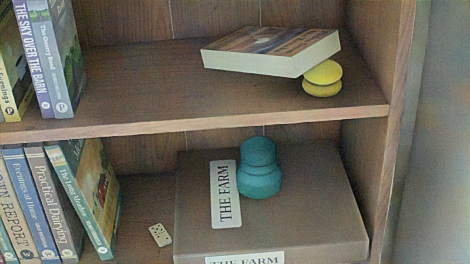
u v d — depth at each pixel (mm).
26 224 837
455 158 902
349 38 894
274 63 725
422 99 1041
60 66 689
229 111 726
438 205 993
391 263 1323
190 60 853
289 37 775
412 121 1094
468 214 861
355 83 772
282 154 1026
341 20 922
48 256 877
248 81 790
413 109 1078
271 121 726
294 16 913
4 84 699
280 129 1041
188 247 842
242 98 752
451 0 862
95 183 876
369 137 840
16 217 826
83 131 717
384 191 804
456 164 899
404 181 1184
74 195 808
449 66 898
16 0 638
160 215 976
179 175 989
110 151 1052
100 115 734
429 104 1006
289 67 709
